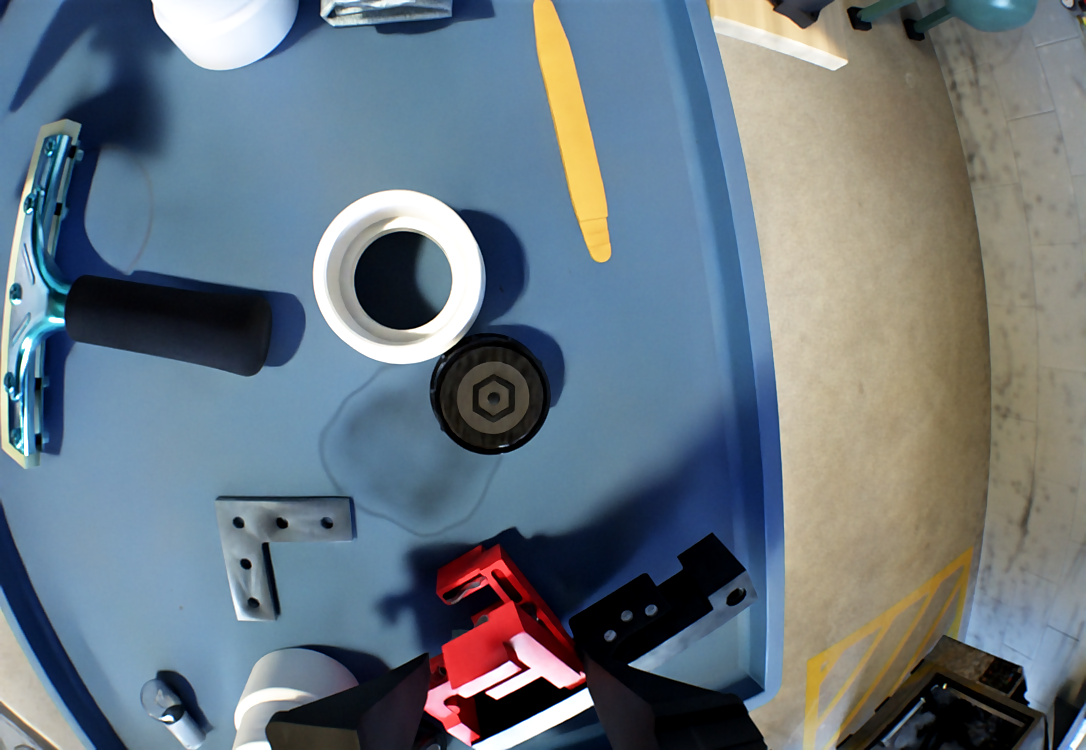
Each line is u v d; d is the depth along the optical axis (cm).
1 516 15.6
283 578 19.9
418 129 19.5
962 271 134.7
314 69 18.2
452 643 16.7
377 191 19.4
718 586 19.7
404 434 20.6
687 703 12.2
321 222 19.0
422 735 19.4
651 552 24.0
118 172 16.4
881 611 140.5
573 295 21.8
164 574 18.4
